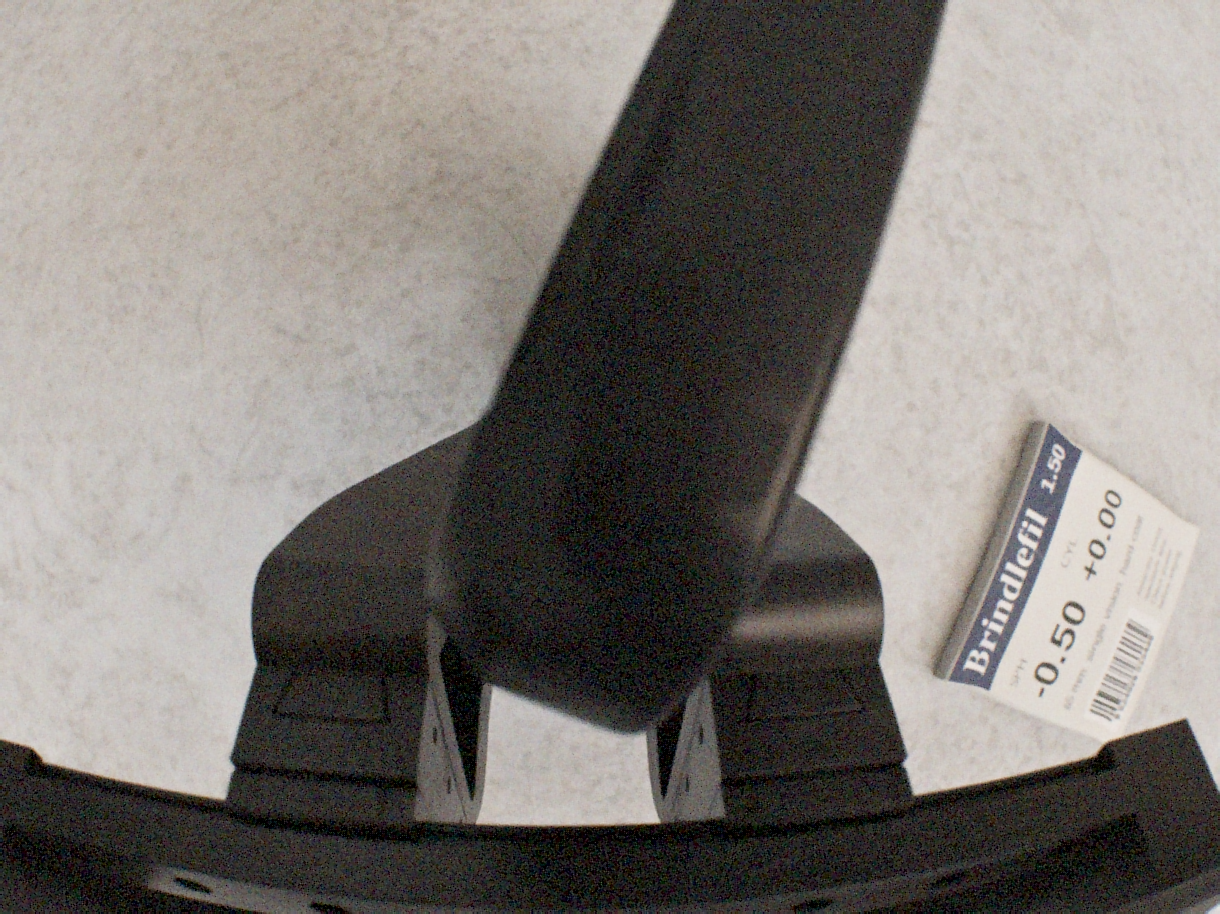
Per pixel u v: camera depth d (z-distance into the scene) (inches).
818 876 2.25
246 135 7.41
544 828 2.53
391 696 2.78
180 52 7.39
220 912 2.81
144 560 7.37
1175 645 7.71
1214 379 7.74
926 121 7.62
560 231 7.50
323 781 2.48
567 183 7.51
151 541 7.37
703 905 2.21
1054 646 7.30
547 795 7.48
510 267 7.49
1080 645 7.31
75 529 7.34
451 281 7.47
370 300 7.45
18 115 7.31
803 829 2.46
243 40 7.41
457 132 7.48
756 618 2.85
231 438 7.41
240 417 7.41
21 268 7.32
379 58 7.46
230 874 2.16
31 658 7.31
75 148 7.34
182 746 7.37
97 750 7.33
